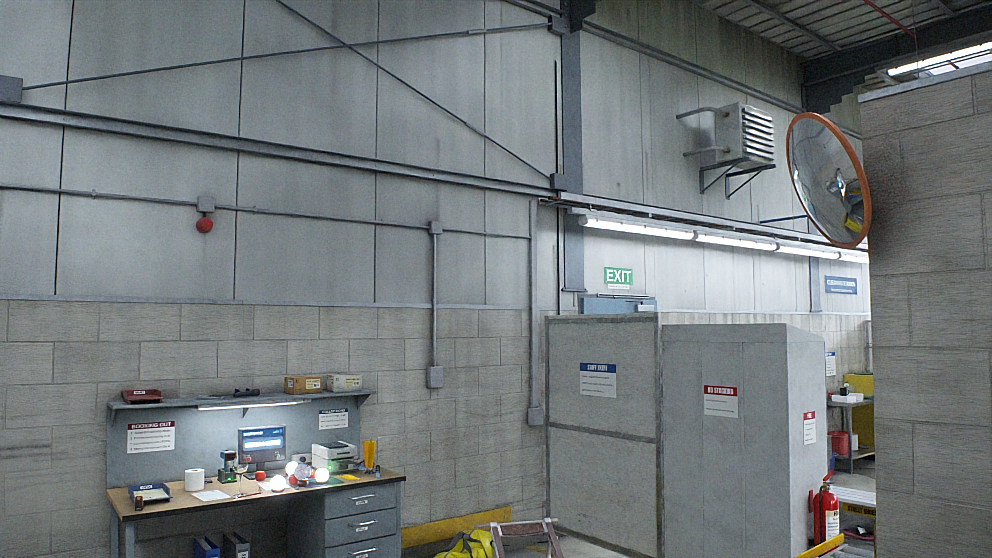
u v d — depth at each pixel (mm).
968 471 1902
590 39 6367
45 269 3566
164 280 3946
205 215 4091
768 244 7393
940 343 1983
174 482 3865
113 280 3775
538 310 5753
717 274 7407
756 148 7017
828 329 8945
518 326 5606
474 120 5451
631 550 4852
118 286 3789
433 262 5104
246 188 4282
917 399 2029
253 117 4335
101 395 3699
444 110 5274
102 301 3730
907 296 2068
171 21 4044
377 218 4855
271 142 4345
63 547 3528
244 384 4201
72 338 3628
